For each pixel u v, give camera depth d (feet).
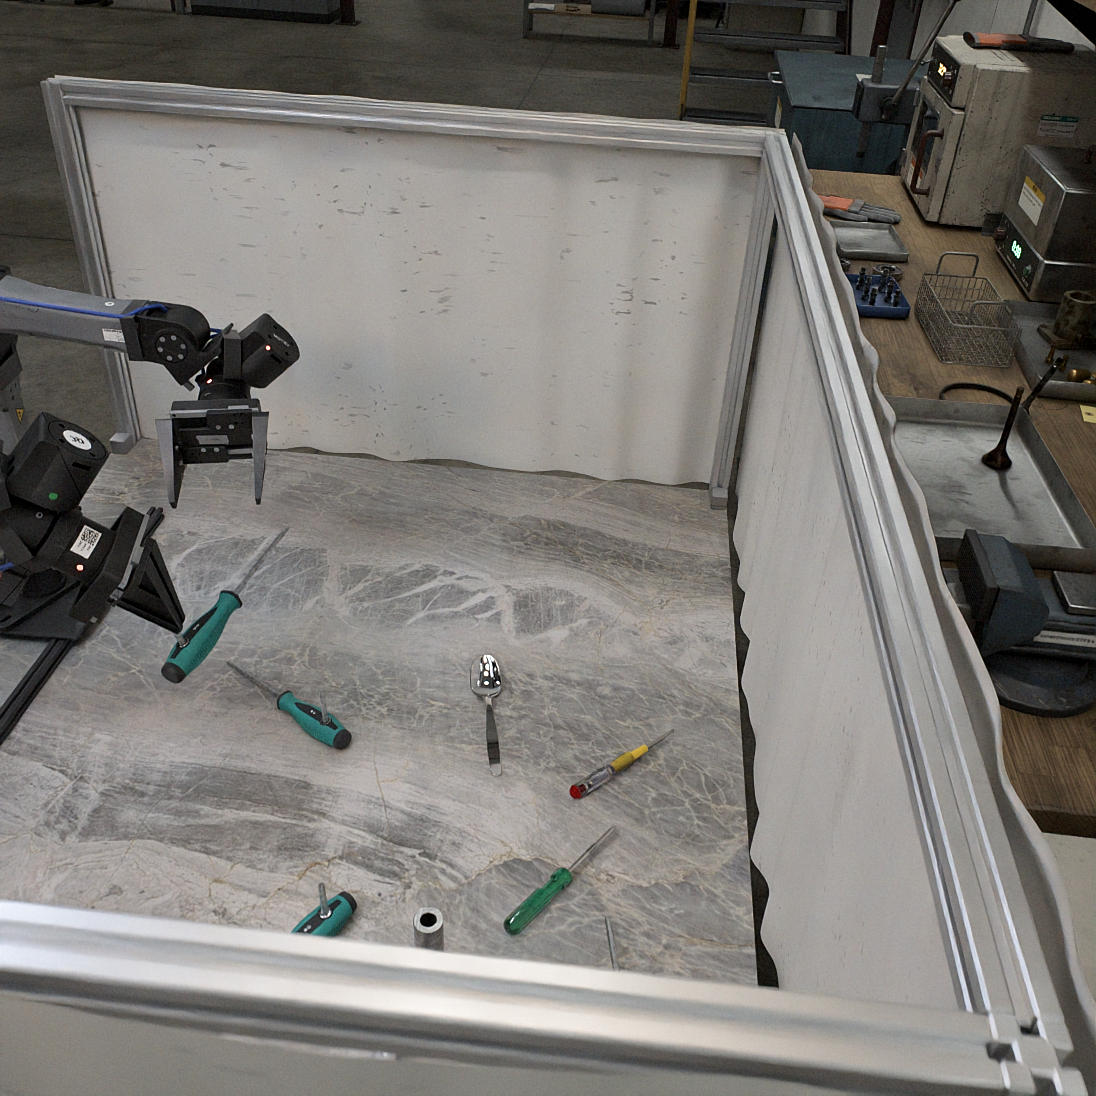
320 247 5.547
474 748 4.387
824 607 3.208
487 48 28.457
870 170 11.583
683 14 34.481
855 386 2.803
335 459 6.203
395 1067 1.270
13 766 4.193
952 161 8.019
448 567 5.396
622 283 5.500
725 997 1.352
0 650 4.736
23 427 4.483
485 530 5.681
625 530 5.744
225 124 5.230
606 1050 1.312
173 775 4.194
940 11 14.232
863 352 3.075
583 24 32.115
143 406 6.181
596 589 5.305
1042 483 5.186
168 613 3.505
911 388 5.986
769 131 4.954
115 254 5.677
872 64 13.258
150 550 3.353
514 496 5.968
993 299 6.637
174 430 4.032
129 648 4.787
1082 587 3.854
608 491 6.058
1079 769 3.637
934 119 8.943
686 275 5.431
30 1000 1.307
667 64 27.853
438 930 3.297
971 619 3.882
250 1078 1.321
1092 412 5.839
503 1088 1.285
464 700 4.615
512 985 1.358
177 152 5.356
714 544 5.675
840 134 11.408
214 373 4.255
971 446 5.457
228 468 6.067
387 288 5.620
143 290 5.766
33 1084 1.440
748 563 5.253
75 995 1.378
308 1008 1.323
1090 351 6.510
